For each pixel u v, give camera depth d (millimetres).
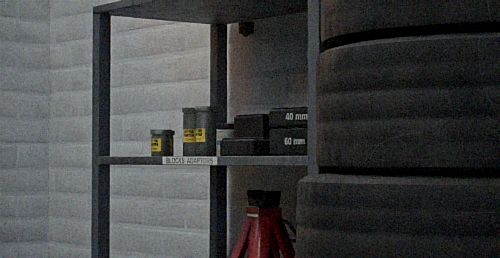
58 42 4015
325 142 1820
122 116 3652
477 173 1632
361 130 1719
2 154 3956
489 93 1603
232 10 2847
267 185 3033
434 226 1615
